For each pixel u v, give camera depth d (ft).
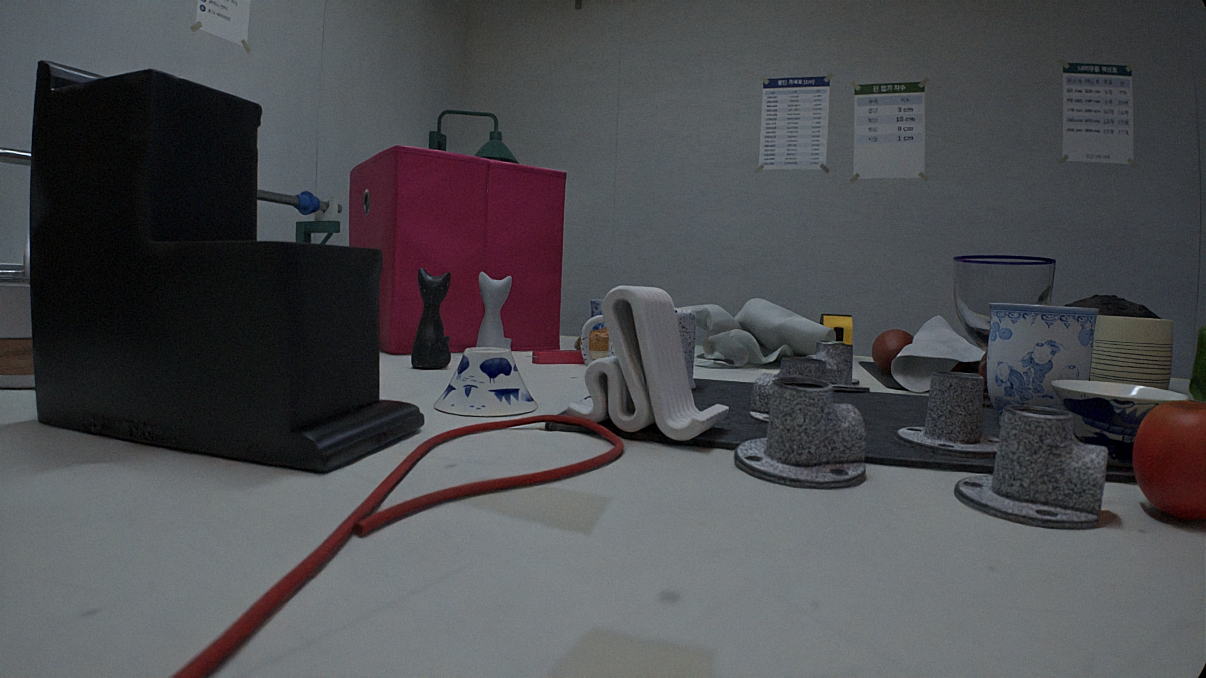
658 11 6.641
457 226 2.747
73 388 1.091
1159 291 5.024
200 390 1.008
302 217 5.357
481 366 1.504
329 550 0.662
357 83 5.858
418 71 6.740
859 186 6.001
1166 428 0.806
